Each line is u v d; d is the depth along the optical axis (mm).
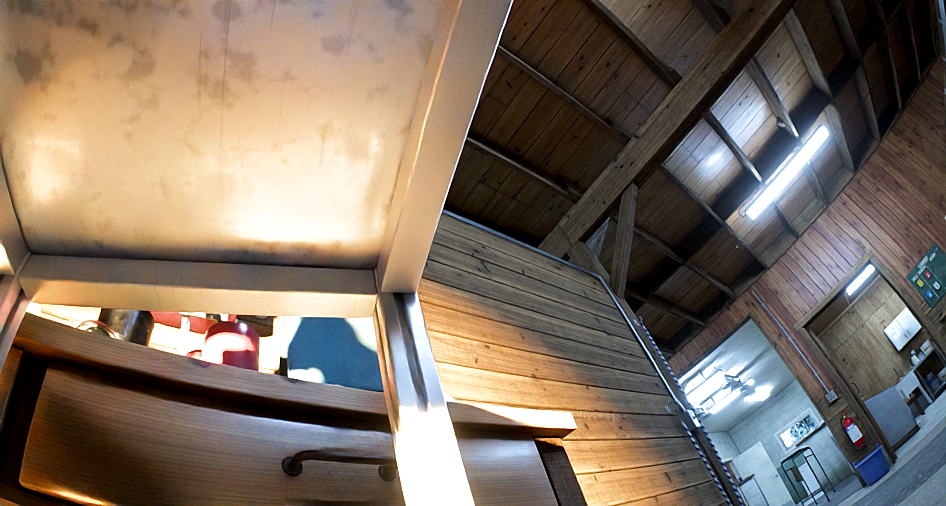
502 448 638
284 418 469
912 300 3310
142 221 330
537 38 2590
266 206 360
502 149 3118
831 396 3900
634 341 2551
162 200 324
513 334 1789
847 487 4310
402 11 278
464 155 3098
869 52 3128
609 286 2918
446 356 1446
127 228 329
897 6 2489
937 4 1755
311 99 307
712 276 5097
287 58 280
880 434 3356
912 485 1635
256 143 318
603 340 2277
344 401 520
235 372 454
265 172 338
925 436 2759
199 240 362
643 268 4616
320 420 496
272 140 320
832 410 3873
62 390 315
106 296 327
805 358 4334
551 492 623
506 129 3028
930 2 2628
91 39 215
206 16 240
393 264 395
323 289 400
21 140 236
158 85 260
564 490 661
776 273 4939
